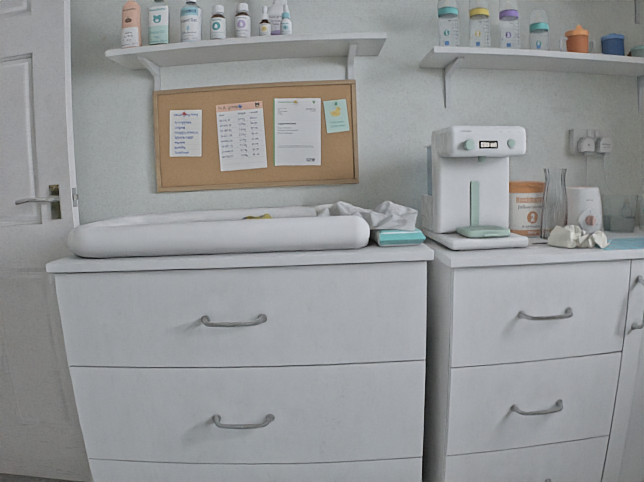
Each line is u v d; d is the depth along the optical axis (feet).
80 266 3.241
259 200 4.889
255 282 3.321
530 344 3.610
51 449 4.817
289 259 3.260
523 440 3.749
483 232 3.730
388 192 4.900
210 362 3.409
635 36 4.665
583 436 3.764
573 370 3.658
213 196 4.873
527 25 4.643
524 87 4.749
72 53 4.596
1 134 4.274
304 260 3.263
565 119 4.807
